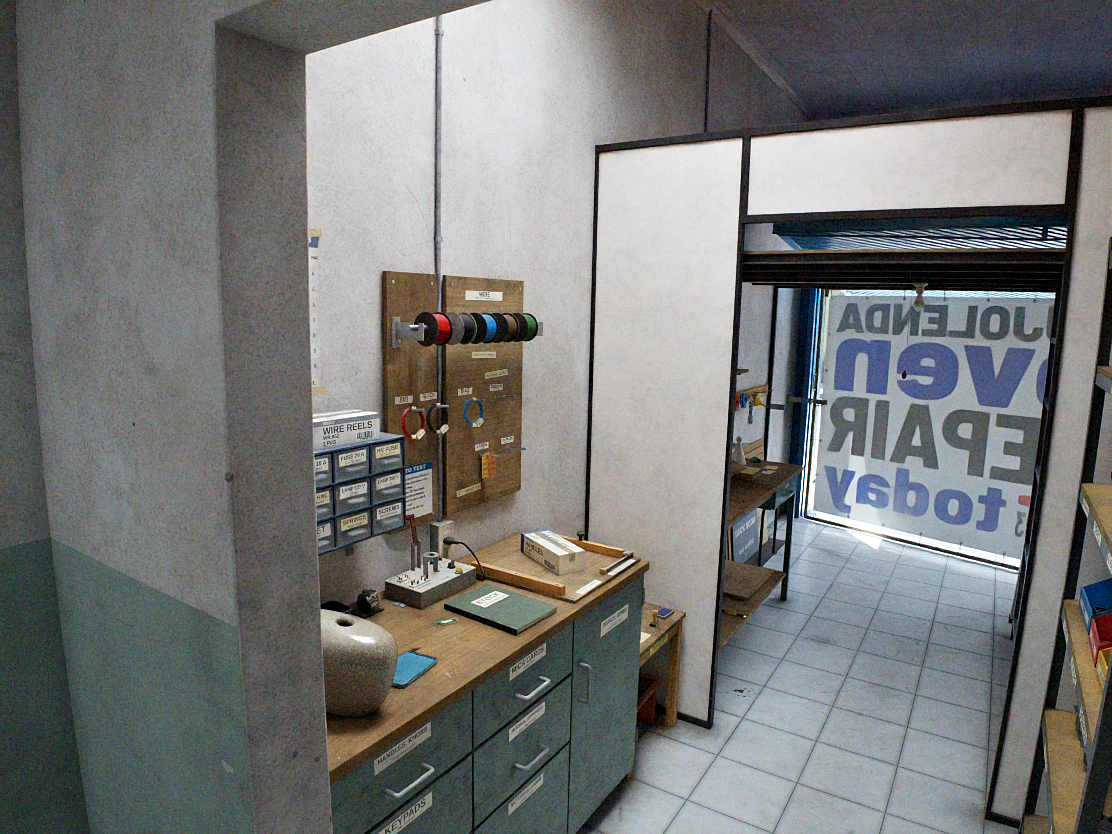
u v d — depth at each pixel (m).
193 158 0.918
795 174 2.509
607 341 3.013
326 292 1.851
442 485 2.327
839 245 4.903
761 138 2.558
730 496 3.468
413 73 2.024
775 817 2.418
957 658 3.578
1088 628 1.875
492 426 2.485
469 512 2.463
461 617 1.960
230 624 1.001
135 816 1.290
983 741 2.851
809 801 2.501
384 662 1.418
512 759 1.846
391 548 2.155
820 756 2.768
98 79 1.039
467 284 2.293
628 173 2.866
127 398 1.091
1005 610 4.177
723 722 3.008
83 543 1.253
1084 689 1.587
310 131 1.752
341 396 1.931
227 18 0.852
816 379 5.852
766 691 3.263
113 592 1.207
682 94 3.602
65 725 1.388
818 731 2.941
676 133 3.585
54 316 1.211
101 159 1.057
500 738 1.787
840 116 5.700
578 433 3.047
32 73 1.168
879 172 2.356
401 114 2.004
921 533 5.321
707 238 2.718
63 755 1.388
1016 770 2.325
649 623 2.804
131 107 0.993
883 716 3.051
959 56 4.309
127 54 0.985
